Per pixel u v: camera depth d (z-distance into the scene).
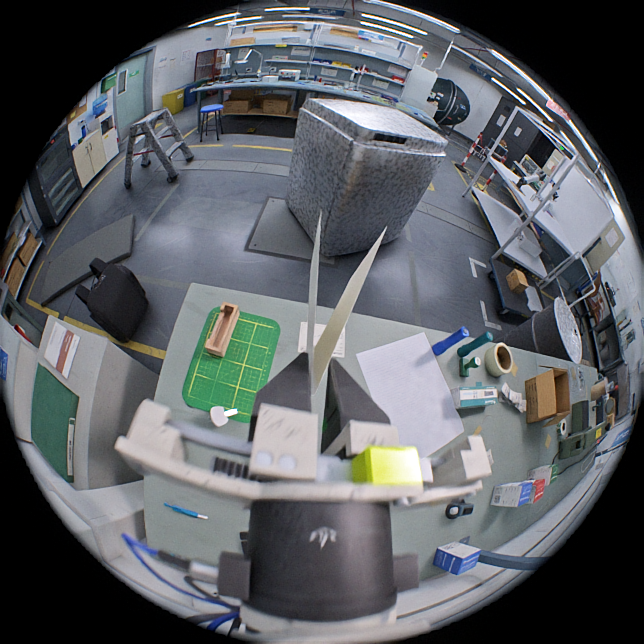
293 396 0.112
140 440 0.068
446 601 0.172
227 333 0.496
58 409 0.350
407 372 0.581
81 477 0.314
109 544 0.146
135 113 2.132
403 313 1.641
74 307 1.151
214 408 0.426
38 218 1.059
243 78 2.027
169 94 2.319
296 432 0.086
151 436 0.072
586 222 1.315
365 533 0.054
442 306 1.745
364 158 0.994
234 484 0.066
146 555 0.246
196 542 0.312
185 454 0.090
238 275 1.527
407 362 0.592
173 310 1.341
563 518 0.252
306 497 0.061
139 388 0.736
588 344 2.297
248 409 0.476
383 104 1.982
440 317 1.696
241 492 0.065
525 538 0.326
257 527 0.058
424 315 1.672
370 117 0.966
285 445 0.080
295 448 0.081
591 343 2.362
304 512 0.058
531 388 0.603
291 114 2.556
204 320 0.540
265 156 2.215
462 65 2.650
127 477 0.563
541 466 0.481
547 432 0.576
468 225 2.382
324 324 0.594
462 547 0.334
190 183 1.859
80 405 0.419
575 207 1.459
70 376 0.439
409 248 1.941
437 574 0.328
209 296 0.568
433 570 0.338
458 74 3.046
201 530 0.332
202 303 0.557
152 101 2.237
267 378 0.512
